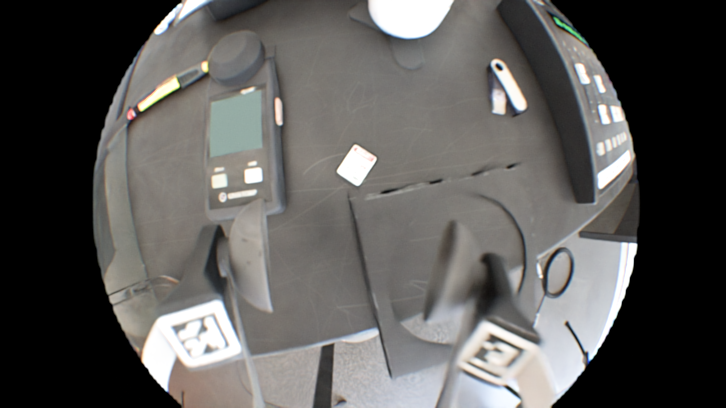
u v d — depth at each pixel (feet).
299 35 0.590
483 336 0.170
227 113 0.499
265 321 0.575
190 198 0.560
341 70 0.601
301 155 0.590
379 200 0.589
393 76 0.613
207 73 0.564
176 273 0.551
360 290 0.599
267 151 0.510
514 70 0.654
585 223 0.683
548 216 0.656
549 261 3.279
